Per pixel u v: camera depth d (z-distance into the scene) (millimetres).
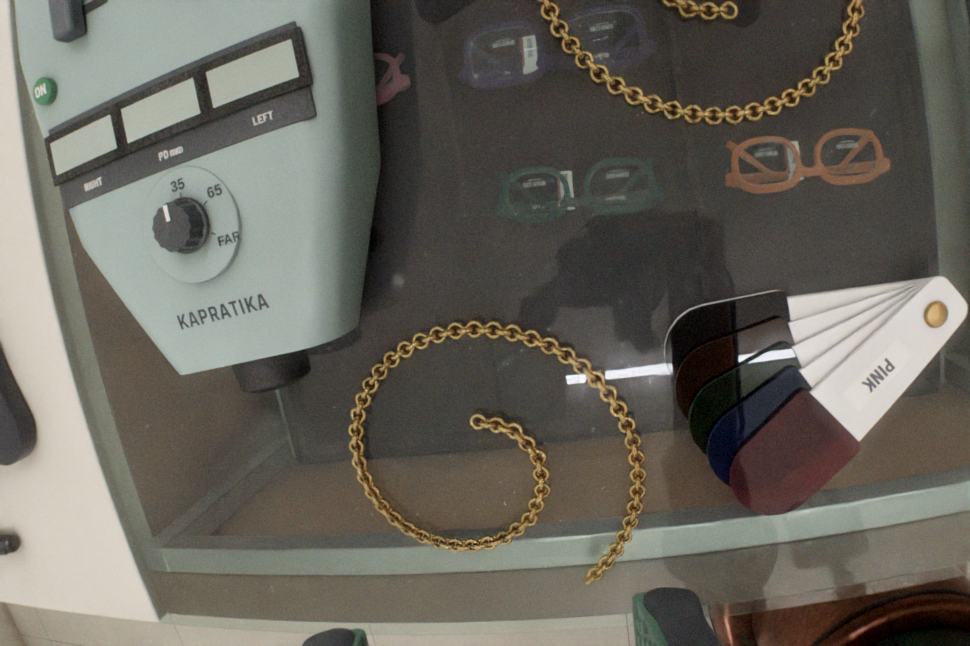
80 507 345
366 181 246
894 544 290
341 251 236
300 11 204
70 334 327
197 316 240
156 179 224
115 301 368
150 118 216
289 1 203
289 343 239
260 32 207
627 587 314
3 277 317
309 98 209
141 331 390
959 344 463
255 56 206
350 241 241
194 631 1516
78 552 354
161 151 221
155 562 357
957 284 454
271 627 1467
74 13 206
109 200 229
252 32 207
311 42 207
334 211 226
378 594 336
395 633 1413
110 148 221
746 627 1067
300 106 210
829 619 811
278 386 255
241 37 208
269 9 205
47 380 327
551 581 319
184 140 219
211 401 458
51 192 319
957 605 730
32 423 333
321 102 213
